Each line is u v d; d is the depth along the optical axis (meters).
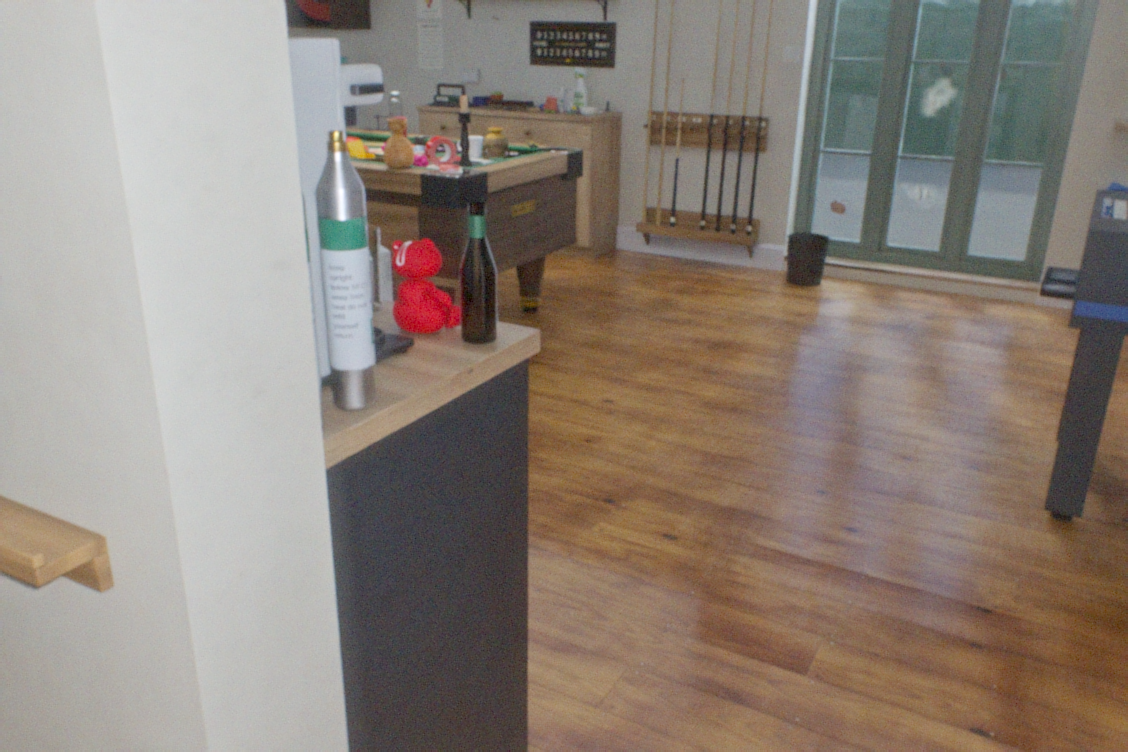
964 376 4.056
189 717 0.984
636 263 5.887
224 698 0.992
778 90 5.456
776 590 2.507
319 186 1.169
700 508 2.924
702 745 1.968
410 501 1.365
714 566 2.613
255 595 1.004
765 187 5.665
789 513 2.902
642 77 5.836
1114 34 4.601
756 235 5.733
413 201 3.921
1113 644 2.313
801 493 3.026
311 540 1.066
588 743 1.969
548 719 2.035
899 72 5.251
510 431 1.586
